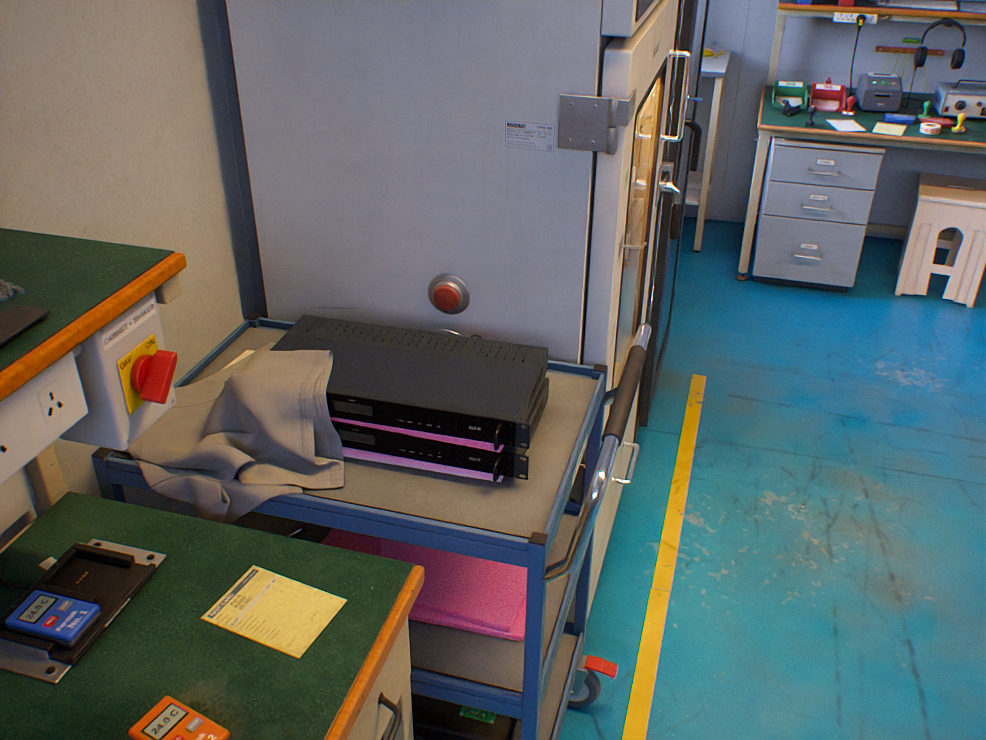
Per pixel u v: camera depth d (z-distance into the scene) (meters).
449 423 1.360
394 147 1.637
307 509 1.337
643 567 2.445
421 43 1.530
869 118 3.649
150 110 1.532
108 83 1.423
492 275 1.709
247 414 1.408
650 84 1.755
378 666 1.099
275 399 1.398
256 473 1.394
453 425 1.359
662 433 2.981
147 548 1.256
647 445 2.923
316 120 1.653
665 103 2.108
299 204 1.750
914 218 3.689
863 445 2.930
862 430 3.002
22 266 1.046
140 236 1.556
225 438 1.424
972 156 4.116
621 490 2.726
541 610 1.305
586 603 1.926
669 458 2.864
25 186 1.289
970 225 3.619
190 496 1.389
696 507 2.660
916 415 3.080
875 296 3.853
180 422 1.514
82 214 1.410
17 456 0.885
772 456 2.876
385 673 1.171
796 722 2.026
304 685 1.059
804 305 3.778
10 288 0.984
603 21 1.432
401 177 1.662
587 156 1.546
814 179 3.641
